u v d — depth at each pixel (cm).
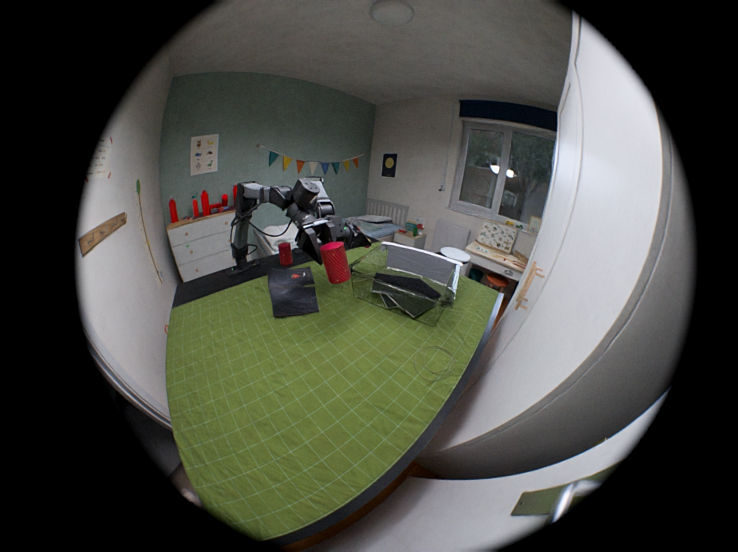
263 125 144.1
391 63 118.7
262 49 61.2
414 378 40.3
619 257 9.3
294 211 47.4
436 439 51.7
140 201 41.2
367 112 243.3
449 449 31.6
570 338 16.6
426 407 32.7
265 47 60.1
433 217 252.0
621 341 6.6
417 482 33.0
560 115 40.5
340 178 265.8
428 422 29.1
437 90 167.6
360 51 97.2
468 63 93.7
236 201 53.5
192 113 69.4
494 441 20.7
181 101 49.1
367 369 41.7
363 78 154.8
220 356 32.7
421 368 43.2
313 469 16.5
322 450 20.9
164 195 82.9
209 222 115.0
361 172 292.5
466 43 65.6
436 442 48.0
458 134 188.8
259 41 48.4
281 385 32.5
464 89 147.6
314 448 20.9
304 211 48.2
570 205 31.5
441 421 29.2
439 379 39.8
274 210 204.6
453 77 127.3
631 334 5.5
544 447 12.5
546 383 15.7
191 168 99.1
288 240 164.8
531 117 120.5
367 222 289.3
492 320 62.4
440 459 36.9
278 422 23.8
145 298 42.2
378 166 287.9
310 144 203.4
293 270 80.0
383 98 217.2
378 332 54.3
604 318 9.7
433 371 42.4
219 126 104.1
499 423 20.4
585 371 10.1
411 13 42.0
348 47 89.3
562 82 53.6
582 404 9.3
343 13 42.3
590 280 16.5
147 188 49.6
